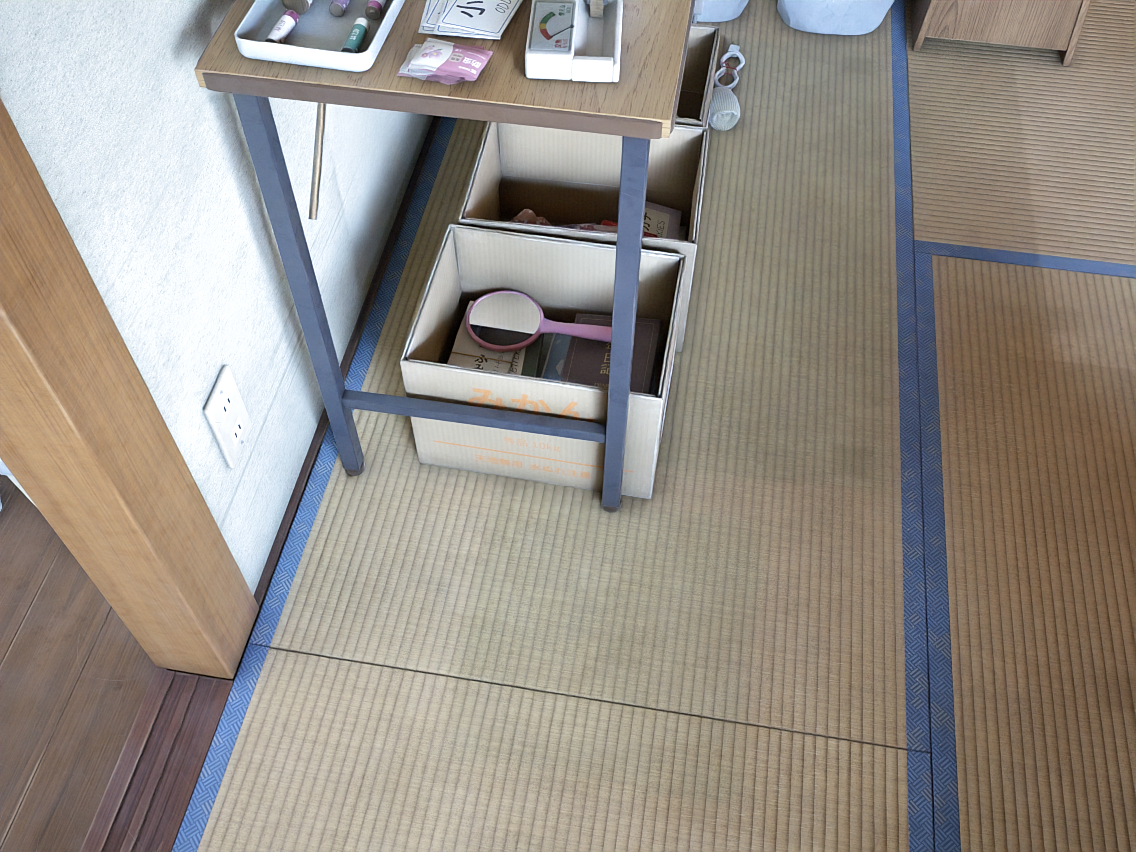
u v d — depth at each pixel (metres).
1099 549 1.623
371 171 1.856
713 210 2.060
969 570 1.601
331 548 1.620
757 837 1.372
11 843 1.365
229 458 1.397
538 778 1.416
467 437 1.625
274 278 1.487
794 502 1.671
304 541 1.626
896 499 1.674
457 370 1.496
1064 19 2.259
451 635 1.536
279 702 1.476
